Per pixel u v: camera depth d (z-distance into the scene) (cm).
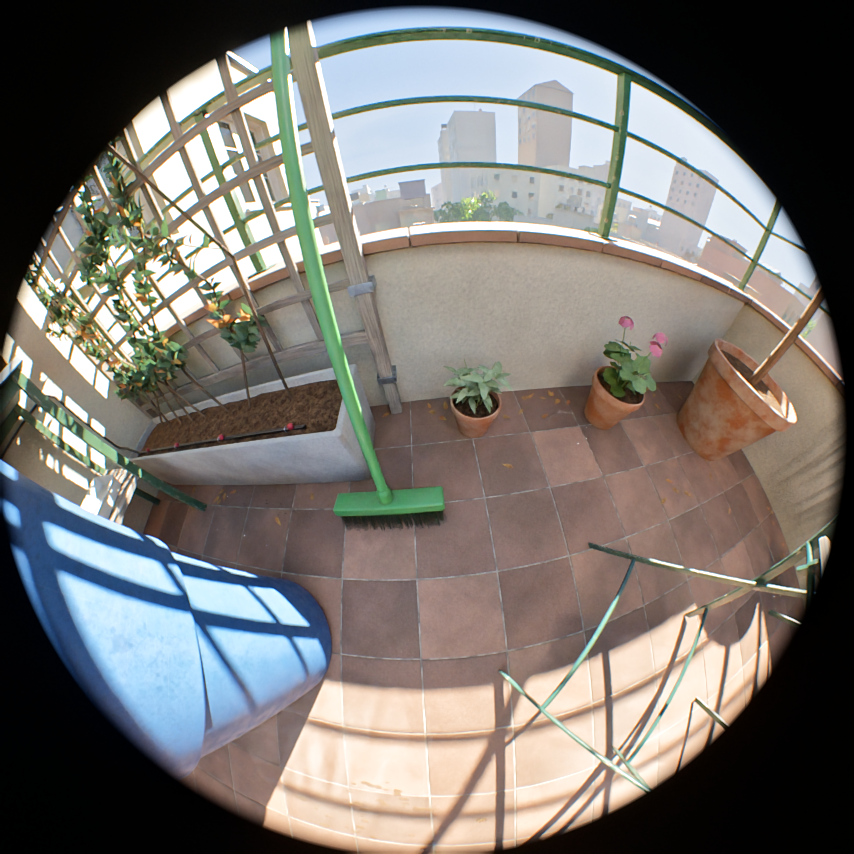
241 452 49.0
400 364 70.2
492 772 16.6
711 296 37.8
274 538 57.5
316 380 61.2
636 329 56.3
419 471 66.6
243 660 17.0
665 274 38.3
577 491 55.9
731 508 37.1
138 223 15.2
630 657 26.7
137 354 40.3
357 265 40.2
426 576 49.1
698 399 48.7
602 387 56.0
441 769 18.6
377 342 56.9
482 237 38.7
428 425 76.4
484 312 56.4
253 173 20.5
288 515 61.9
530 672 31.6
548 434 68.4
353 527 58.4
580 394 76.9
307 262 21.7
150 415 67.8
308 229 19.4
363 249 40.1
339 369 30.9
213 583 22.6
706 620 23.0
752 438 30.1
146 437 62.1
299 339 59.1
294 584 46.0
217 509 64.5
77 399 32.6
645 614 31.9
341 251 37.3
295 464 55.6
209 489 70.2
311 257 21.5
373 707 29.9
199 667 10.5
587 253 39.8
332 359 30.0
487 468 64.5
